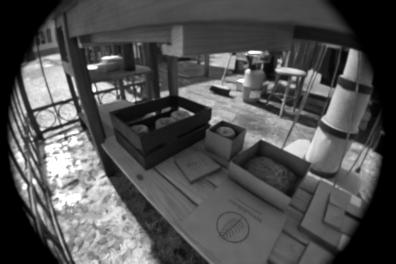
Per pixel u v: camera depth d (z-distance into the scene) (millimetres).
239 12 126
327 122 649
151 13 197
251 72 1816
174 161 703
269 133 1402
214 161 693
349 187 649
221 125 839
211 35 242
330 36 429
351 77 527
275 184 563
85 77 652
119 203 783
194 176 618
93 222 689
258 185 540
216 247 403
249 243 411
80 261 536
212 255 401
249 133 1394
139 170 667
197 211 494
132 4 217
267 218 473
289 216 498
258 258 376
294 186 601
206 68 3124
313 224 444
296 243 422
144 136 588
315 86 2956
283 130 1453
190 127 756
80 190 836
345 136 588
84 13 362
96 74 939
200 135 839
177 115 897
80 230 649
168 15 179
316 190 555
